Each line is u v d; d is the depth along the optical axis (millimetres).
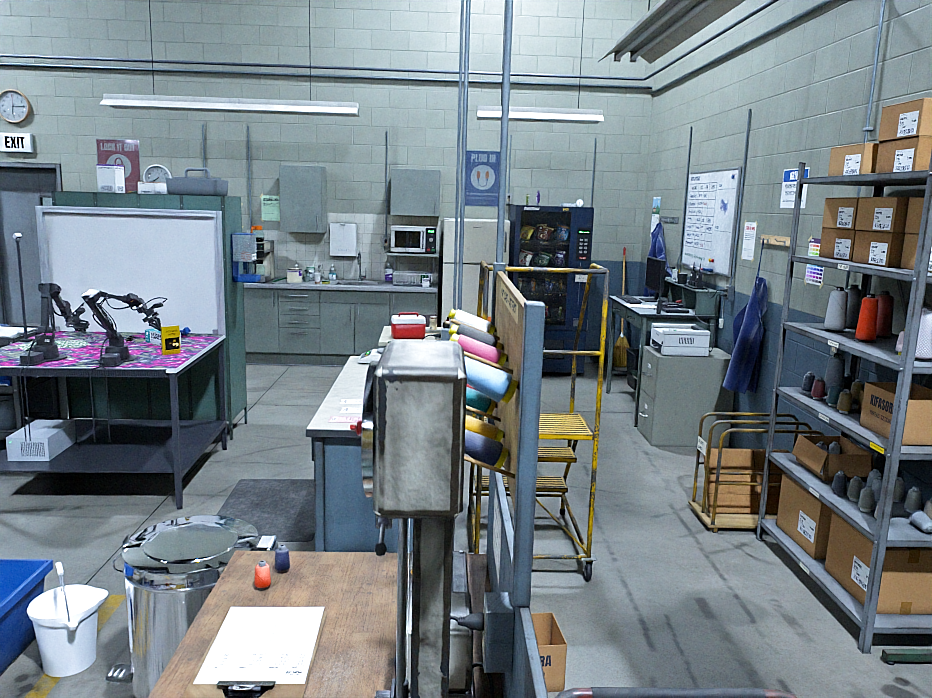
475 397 1696
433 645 949
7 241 8520
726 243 5963
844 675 3001
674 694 1390
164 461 4519
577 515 4470
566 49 8142
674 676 2962
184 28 7985
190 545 2601
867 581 3273
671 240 7464
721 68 6212
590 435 3562
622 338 8581
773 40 5230
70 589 3000
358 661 1535
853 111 4179
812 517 3756
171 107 7225
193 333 5276
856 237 3483
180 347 4784
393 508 863
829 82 4449
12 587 3120
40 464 4407
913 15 3660
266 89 8131
